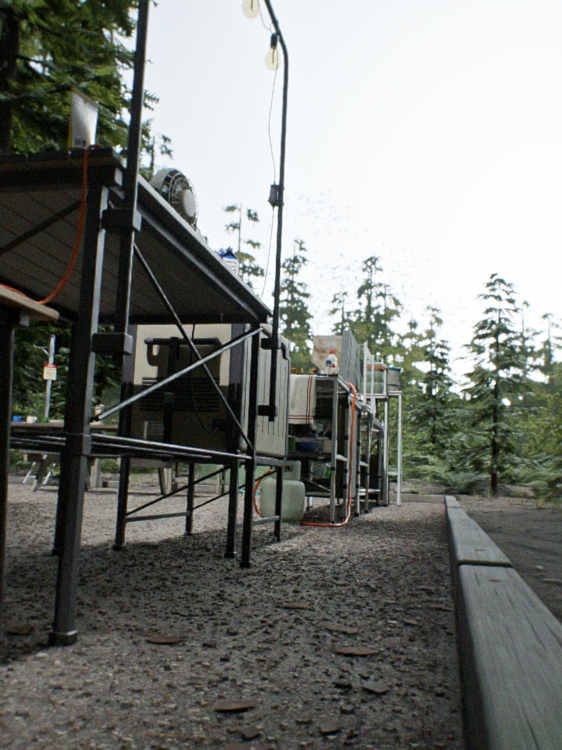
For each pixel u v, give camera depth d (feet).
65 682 2.718
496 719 1.431
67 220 4.410
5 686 2.598
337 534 10.878
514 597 3.024
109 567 6.047
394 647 3.506
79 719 2.320
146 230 4.278
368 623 4.098
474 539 5.916
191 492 9.448
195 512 15.651
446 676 3.027
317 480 14.985
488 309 40.136
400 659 3.261
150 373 7.498
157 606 4.356
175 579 5.510
